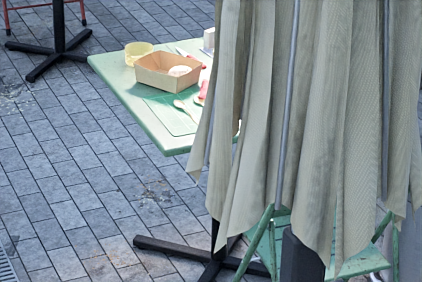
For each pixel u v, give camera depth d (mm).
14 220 3696
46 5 5314
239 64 1968
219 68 1733
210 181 1854
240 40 1936
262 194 1768
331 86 1634
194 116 2895
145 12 5593
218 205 1866
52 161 4093
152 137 2795
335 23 1585
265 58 1690
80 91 4680
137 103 2967
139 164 4089
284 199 1764
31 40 5212
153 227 3682
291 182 1755
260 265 3418
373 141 1717
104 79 3128
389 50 1690
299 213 1758
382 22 1665
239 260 3442
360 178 1734
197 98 2992
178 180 3984
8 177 3971
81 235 3622
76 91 4679
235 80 1994
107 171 4033
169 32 5339
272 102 1714
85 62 4973
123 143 4243
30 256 3495
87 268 3443
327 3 1579
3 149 4172
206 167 4080
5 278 3368
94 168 4052
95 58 3251
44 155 4136
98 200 3837
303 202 1745
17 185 3918
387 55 1684
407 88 1733
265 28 1679
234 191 1812
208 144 1881
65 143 4231
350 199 1749
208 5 5710
